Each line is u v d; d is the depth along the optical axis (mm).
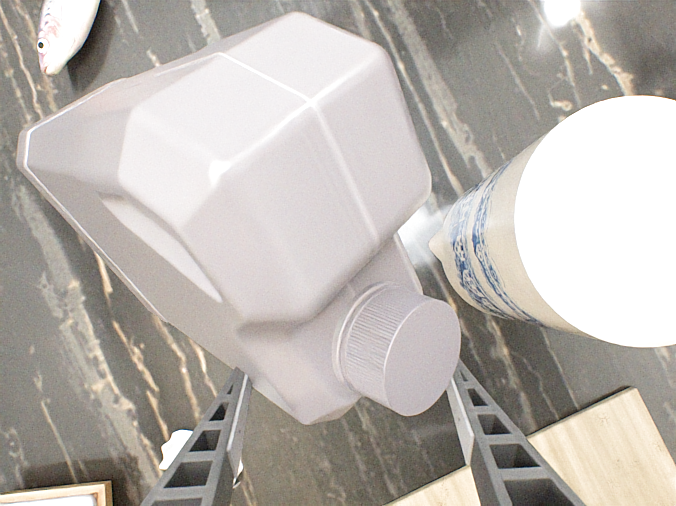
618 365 478
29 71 489
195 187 81
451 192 485
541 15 494
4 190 483
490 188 339
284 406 148
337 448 473
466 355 477
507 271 300
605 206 263
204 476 130
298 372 133
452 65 491
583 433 465
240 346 127
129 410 474
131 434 472
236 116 86
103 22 492
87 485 436
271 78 93
